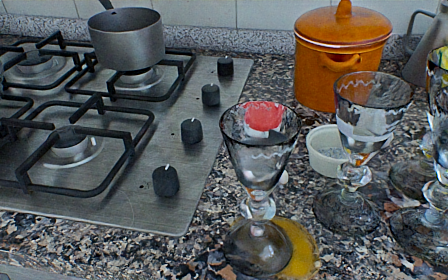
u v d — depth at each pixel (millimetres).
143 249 454
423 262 428
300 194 517
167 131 638
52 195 525
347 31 592
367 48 593
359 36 586
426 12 725
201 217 490
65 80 797
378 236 458
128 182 540
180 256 444
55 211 501
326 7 672
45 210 504
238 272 424
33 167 575
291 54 874
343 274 419
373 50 606
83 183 542
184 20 907
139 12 792
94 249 458
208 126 645
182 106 701
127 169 563
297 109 689
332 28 602
